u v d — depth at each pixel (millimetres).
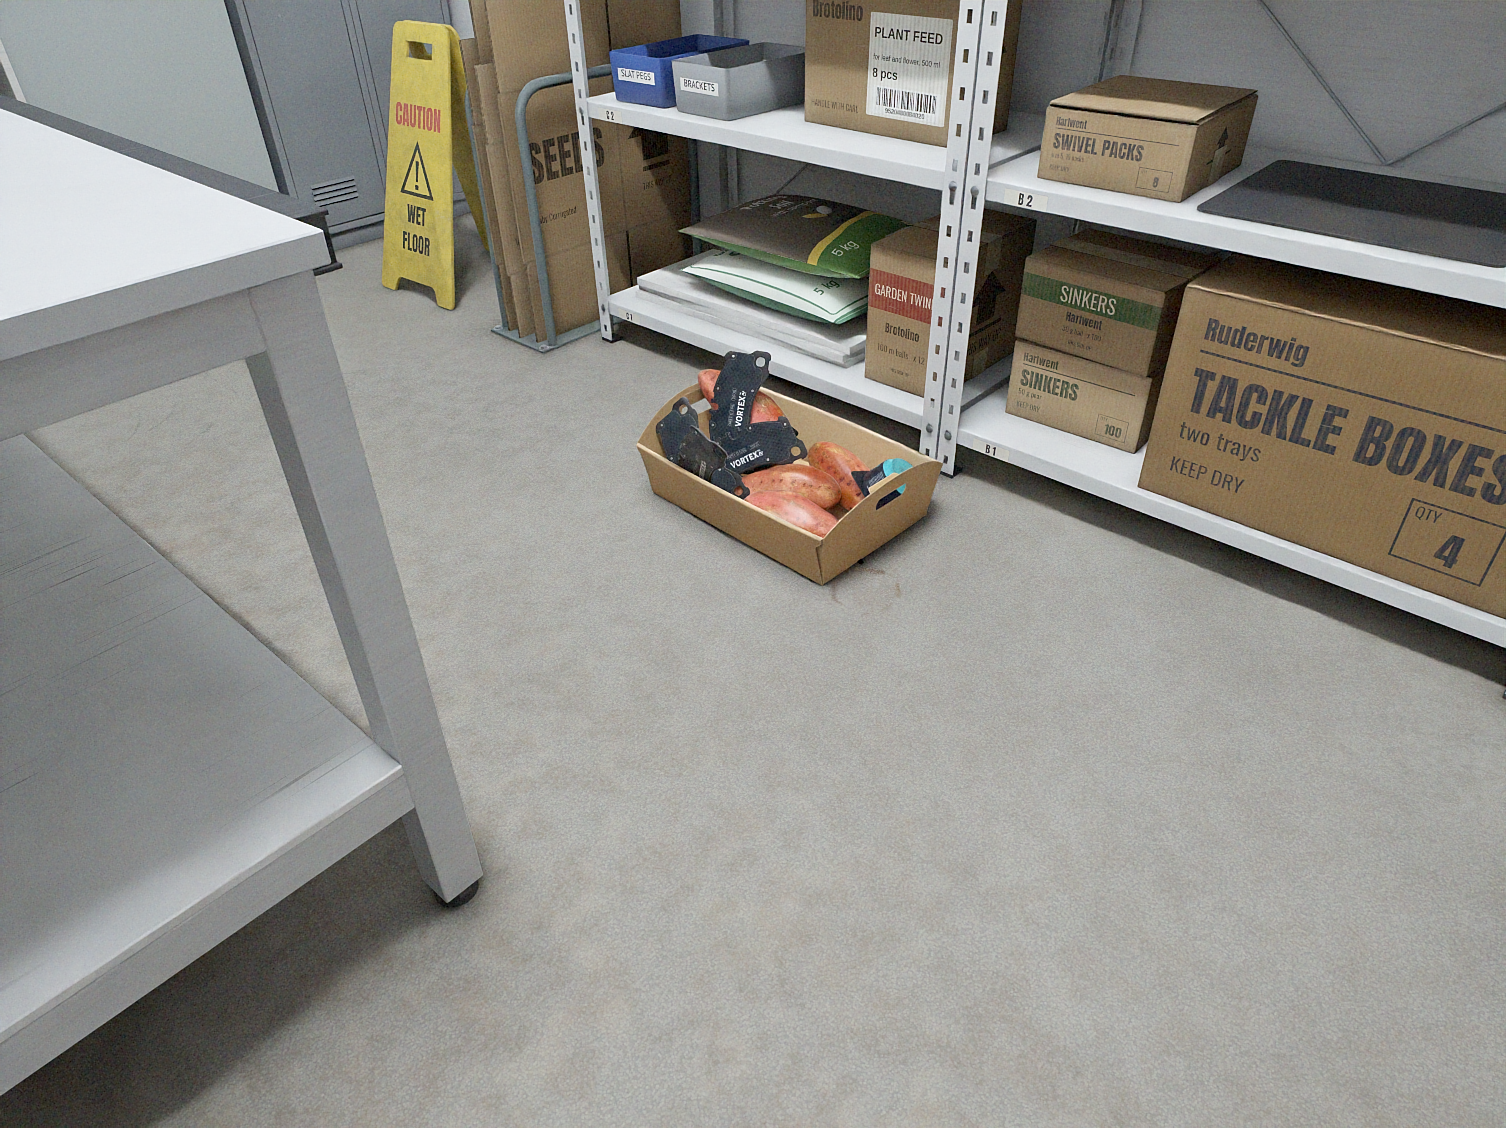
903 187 2111
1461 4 1374
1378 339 1238
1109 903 1069
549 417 2008
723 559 1597
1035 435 1703
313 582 1570
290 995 1002
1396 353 1231
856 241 1896
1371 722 1277
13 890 832
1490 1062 923
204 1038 968
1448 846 1119
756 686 1355
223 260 638
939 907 1069
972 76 1424
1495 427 1194
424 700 927
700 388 1761
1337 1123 882
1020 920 1054
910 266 1713
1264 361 1342
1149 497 1537
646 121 1913
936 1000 984
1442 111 1440
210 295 640
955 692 1338
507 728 1300
